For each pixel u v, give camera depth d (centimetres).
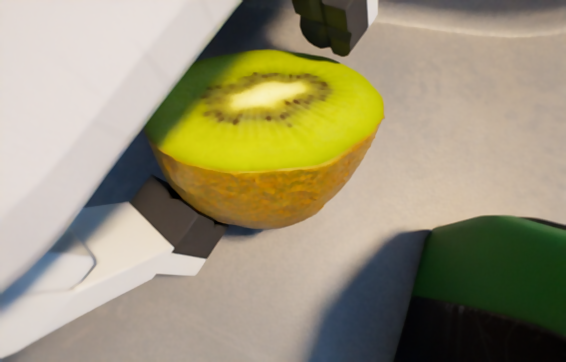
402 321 9.0
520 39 12.1
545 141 10.9
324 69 8.5
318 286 9.3
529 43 12.1
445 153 10.6
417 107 11.1
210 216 6.7
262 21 12.0
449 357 5.5
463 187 10.3
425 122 11.0
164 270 6.3
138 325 8.8
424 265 8.8
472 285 6.2
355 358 8.7
